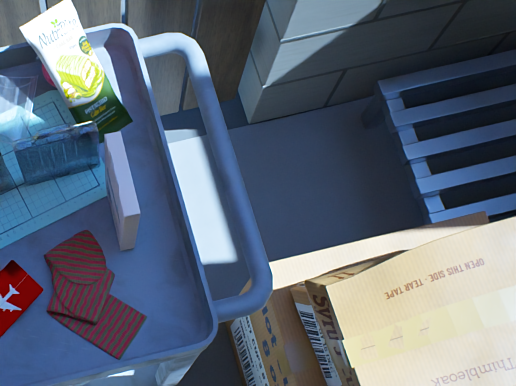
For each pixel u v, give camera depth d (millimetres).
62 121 1047
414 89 1733
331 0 1428
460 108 1706
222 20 1500
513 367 1087
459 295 1123
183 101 1823
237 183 974
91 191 1017
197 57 1027
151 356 910
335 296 1179
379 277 1167
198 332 963
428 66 1840
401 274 1155
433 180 1657
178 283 982
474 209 1637
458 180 1656
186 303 974
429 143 1682
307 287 1212
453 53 1802
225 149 988
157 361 939
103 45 1078
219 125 998
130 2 1364
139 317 966
